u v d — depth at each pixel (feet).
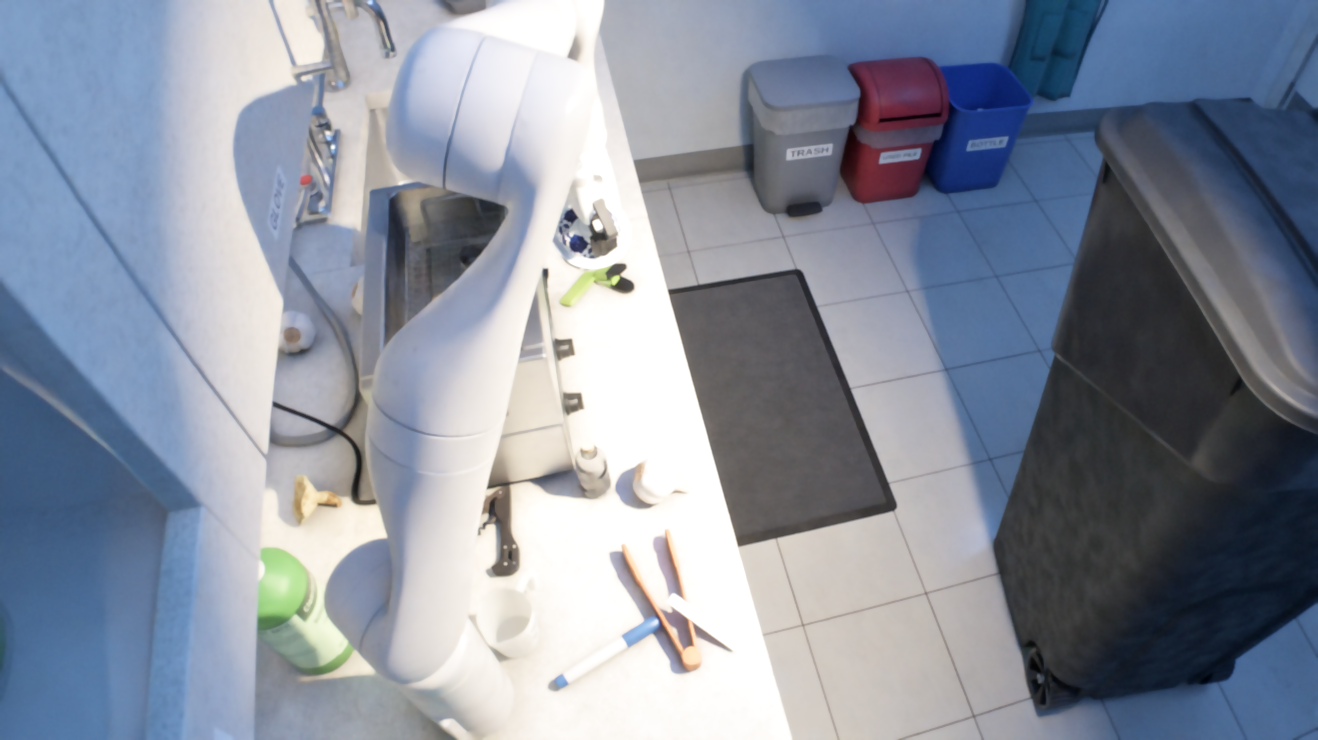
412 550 1.850
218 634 1.055
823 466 7.003
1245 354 2.977
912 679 5.954
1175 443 3.646
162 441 1.007
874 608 6.282
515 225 1.522
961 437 7.275
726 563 3.303
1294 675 6.025
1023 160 9.723
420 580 1.907
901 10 8.170
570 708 2.916
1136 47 9.312
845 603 6.296
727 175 9.226
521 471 3.369
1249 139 3.682
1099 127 4.026
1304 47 9.346
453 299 1.649
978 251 8.713
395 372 1.666
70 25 0.885
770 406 7.345
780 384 7.496
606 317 4.041
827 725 5.725
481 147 1.407
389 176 5.577
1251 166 3.525
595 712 2.914
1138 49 9.345
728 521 3.416
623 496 3.459
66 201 0.852
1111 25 8.961
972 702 5.863
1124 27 9.027
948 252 8.675
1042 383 7.688
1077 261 4.563
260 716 2.791
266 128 1.605
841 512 6.751
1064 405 5.005
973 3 8.305
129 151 1.017
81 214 0.882
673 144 8.779
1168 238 3.454
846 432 7.223
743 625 3.150
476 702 2.573
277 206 1.615
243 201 1.432
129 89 1.031
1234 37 9.540
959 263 8.585
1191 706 5.871
